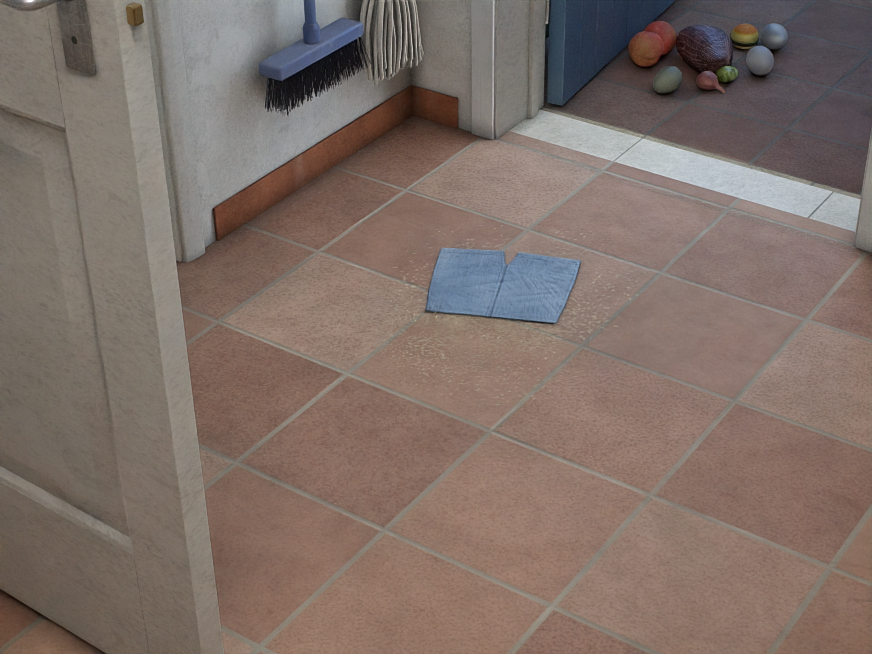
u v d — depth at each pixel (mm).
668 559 2370
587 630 2249
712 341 2849
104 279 1788
